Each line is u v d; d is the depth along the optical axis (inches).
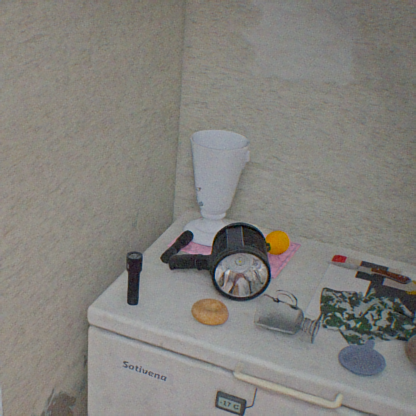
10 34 51.37
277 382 60.52
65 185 64.32
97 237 72.91
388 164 74.66
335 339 63.11
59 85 59.13
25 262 61.49
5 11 50.13
